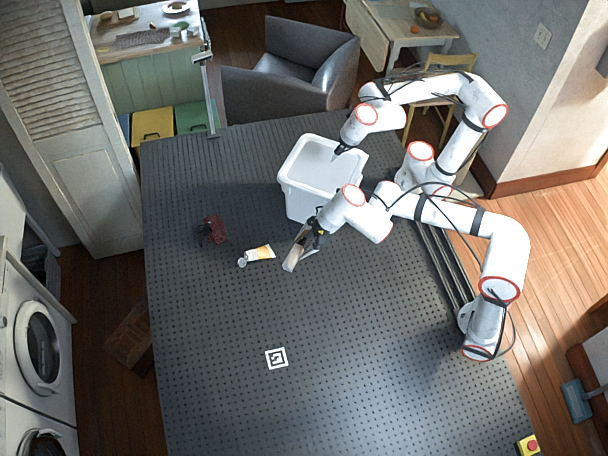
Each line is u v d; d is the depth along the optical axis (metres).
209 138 2.130
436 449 1.370
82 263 2.532
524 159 2.680
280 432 1.393
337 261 1.782
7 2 1.201
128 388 2.130
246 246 1.802
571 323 2.440
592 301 2.530
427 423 1.424
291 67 2.891
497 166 2.787
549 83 2.123
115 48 2.310
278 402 1.452
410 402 1.467
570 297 2.545
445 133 3.092
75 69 1.523
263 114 2.690
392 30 2.810
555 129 2.487
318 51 2.816
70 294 2.410
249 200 1.936
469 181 3.010
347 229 1.873
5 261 1.646
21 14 1.259
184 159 2.056
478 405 1.460
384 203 1.272
